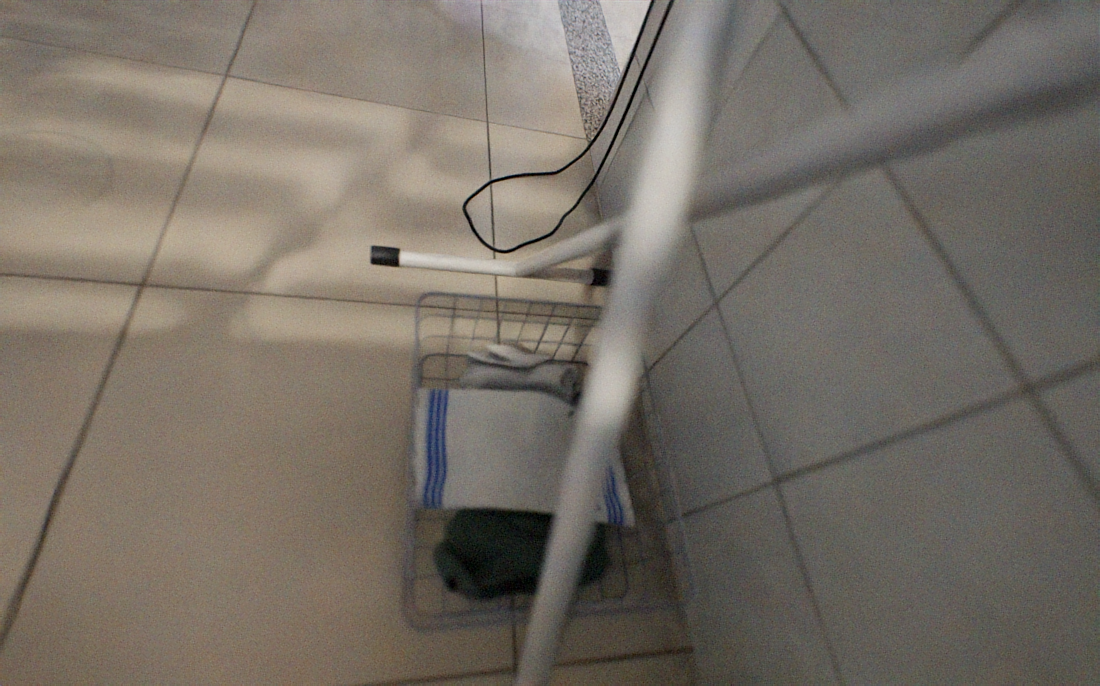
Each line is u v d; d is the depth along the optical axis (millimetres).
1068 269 242
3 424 478
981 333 277
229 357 567
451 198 786
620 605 537
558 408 560
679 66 166
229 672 428
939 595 292
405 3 1043
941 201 302
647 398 662
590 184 832
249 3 909
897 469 321
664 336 626
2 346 513
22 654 402
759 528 442
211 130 732
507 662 484
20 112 664
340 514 514
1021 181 262
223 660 431
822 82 397
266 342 587
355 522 513
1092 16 106
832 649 362
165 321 570
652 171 181
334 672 447
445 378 623
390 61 928
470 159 845
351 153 781
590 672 497
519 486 491
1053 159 250
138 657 419
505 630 498
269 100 795
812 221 400
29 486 459
